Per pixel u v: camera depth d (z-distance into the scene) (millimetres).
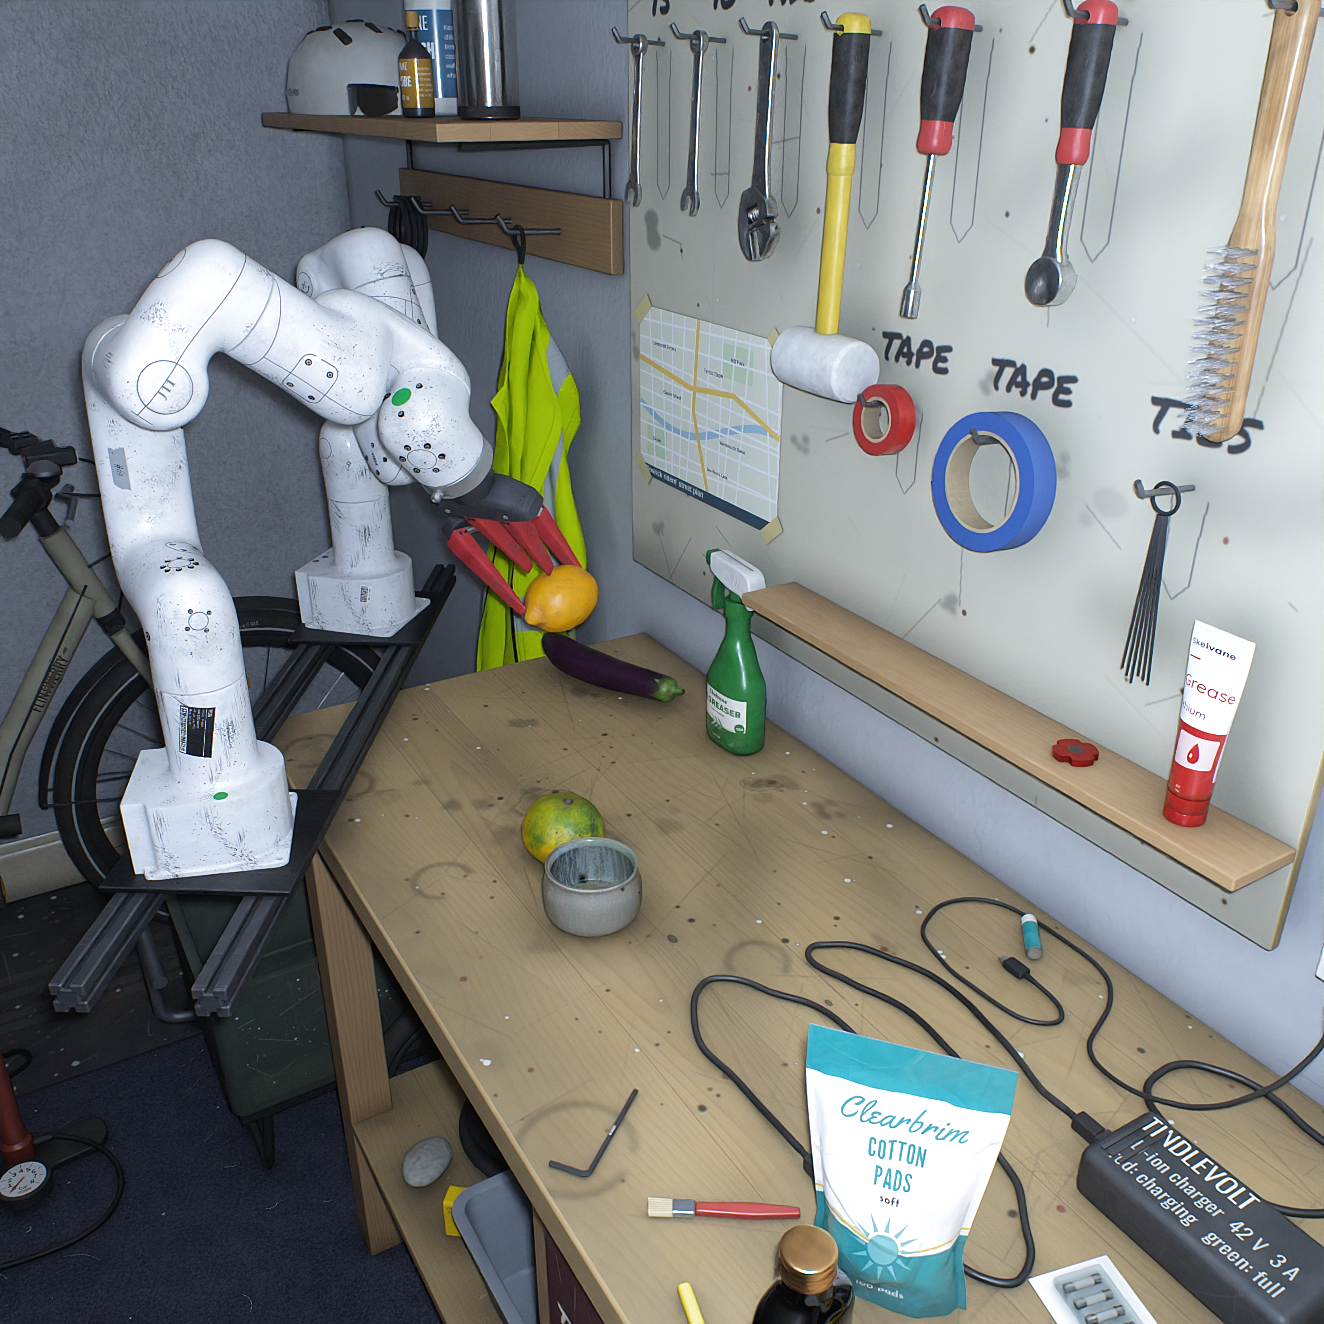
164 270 967
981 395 1024
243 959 1029
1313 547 798
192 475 2469
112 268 2254
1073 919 1113
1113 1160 821
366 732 1396
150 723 2617
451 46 1648
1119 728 975
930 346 1063
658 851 1227
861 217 1102
